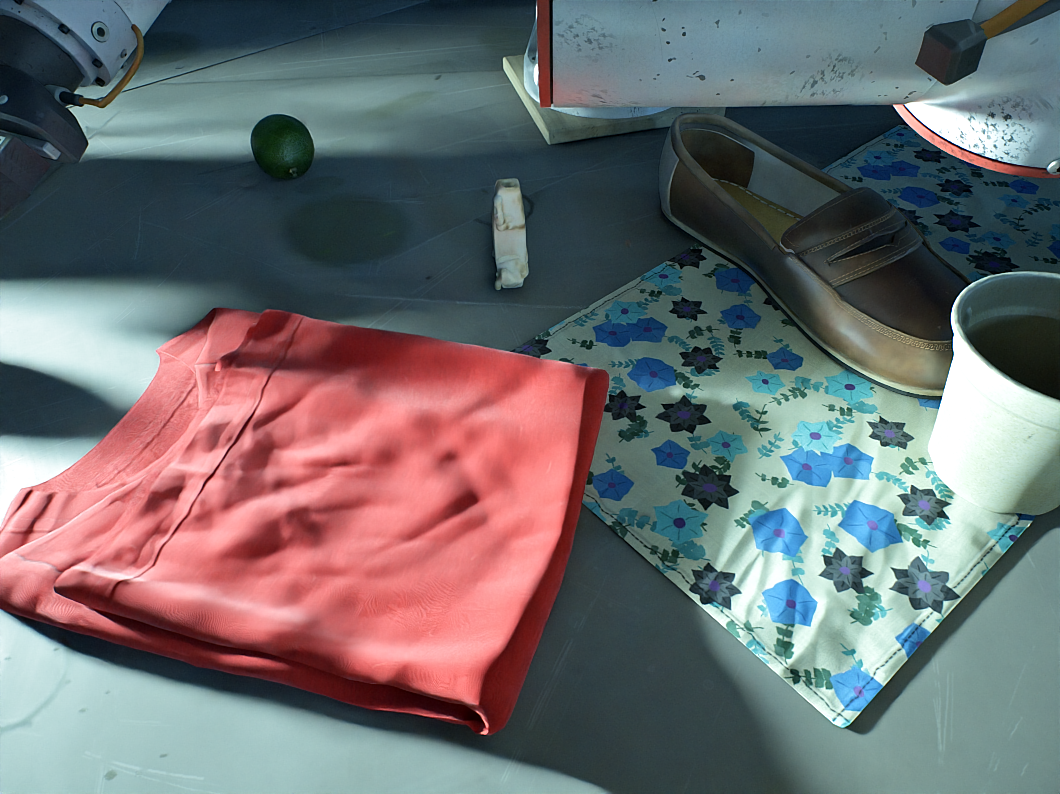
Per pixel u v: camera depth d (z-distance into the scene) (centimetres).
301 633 32.5
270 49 80.0
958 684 32.3
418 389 43.6
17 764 30.9
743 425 42.3
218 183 61.6
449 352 44.5
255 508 38.1
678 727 31.2
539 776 30.1
